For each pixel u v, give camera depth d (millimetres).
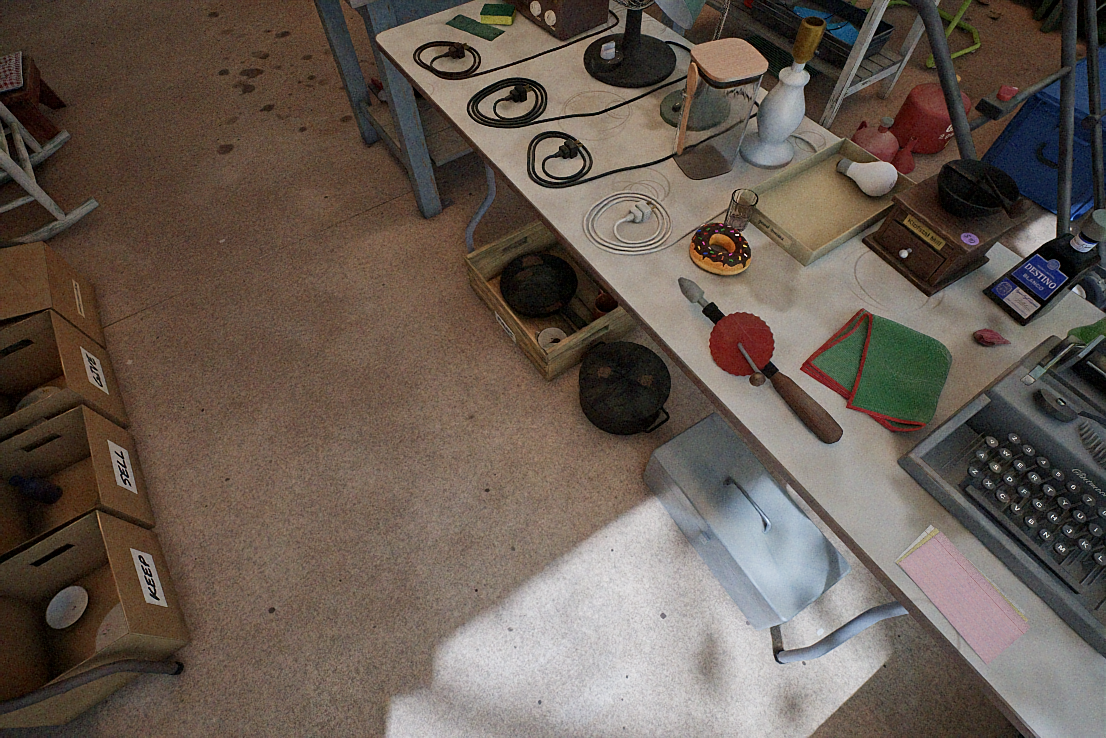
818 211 954
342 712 1204
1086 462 617
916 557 647
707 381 782
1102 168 1481
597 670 1237
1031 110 1868
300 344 1733
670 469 1289
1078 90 1835
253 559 1384
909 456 685
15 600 1268
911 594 627
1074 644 595
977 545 654
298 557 1384
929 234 814
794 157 1036
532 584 1338
